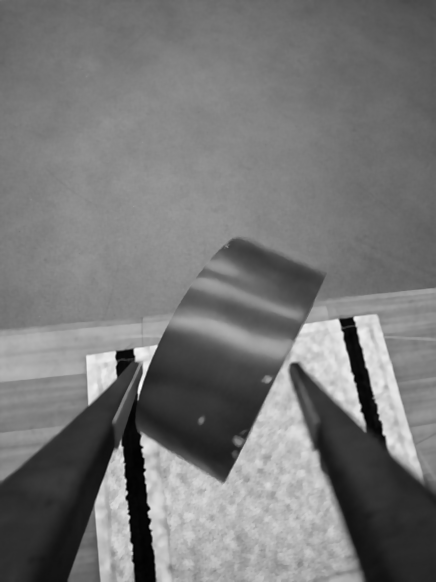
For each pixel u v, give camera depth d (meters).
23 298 1.109
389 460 0.103
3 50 1.431
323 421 0.122
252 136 1.397
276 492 0.326
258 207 1.294
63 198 1.234
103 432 0.115
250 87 1.482
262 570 0.305
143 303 1.140
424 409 0.367
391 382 0.370
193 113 1.408
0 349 0.348
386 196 1.364
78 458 0.102
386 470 0.099
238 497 0.322
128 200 1.255
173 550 0.304
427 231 1.330
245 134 1.397
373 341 0.382
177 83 1.452
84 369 0.350
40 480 0.093
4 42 1.445
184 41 1.536
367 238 1.295
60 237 1.186
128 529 0.305
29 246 1.166
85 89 1.400
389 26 1.704
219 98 1.446
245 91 1.472
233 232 1.252
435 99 1.566
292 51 1.577
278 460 0.335
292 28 1.629
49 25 1.498
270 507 0.322
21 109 1.341
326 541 0.317
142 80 1.441
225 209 1.279
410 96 1.556
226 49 1.543
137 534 0.305
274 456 0.336
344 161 1.400
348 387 0.364
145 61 1.477
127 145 1.330
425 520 0.082
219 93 1.455
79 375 0.347
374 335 0.385
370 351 0.378
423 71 1.620
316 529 0.319
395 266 1.268
